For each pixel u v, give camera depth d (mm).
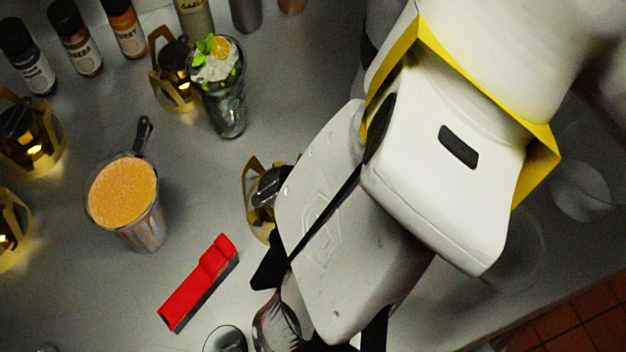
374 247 262
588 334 1517
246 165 677
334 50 861
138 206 607
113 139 783
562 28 191
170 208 725
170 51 787
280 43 871
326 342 293
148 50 868
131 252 695
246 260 685
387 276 261
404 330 638
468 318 644
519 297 655
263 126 790
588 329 1524
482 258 193
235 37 880
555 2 185
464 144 205
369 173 192
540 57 199
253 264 683
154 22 899
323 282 292
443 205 188
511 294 657
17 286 676
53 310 660
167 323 622
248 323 646
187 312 629
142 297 665
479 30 202
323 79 832
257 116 799
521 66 201
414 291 661
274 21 896
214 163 760
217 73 676
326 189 292
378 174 189
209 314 652
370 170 192
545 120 221
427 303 653
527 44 197
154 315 654
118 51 868
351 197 274
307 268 304
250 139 779
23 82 840
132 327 647
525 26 195
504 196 206
